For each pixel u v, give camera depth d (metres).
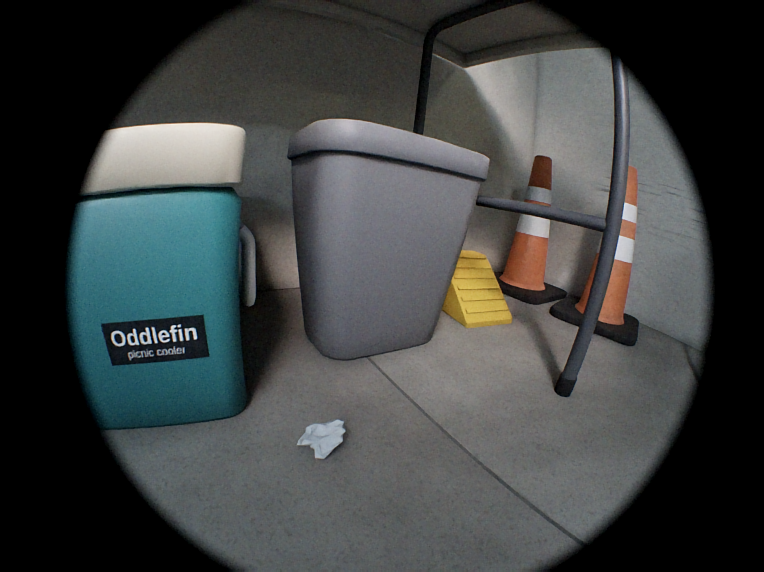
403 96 0.714
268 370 0.393
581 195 0.929
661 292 0.703
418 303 0.472
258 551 0.152
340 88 0.622
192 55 0.408
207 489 0.193
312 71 0.570
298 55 0.537
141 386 0.219
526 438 0.311
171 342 0.228
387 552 0.172
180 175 0.192
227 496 0.194
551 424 0.334
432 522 0.204
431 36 0.560
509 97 0.916
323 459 0.263
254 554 0.148
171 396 0.241
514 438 0.311
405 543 0.182
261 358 0.418
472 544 0.180
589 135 0.850
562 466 0.262
